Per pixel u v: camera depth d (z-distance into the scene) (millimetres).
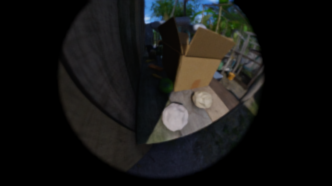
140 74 410
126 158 64
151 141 137
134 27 266
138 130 160
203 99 197
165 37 306
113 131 68
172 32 188
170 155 475
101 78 69
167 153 498
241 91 1272
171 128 145
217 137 560
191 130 161
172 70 312
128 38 192
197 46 166
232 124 643
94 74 56
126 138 98
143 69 461
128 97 170
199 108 227
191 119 193
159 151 518
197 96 217
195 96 225
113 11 75
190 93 295
